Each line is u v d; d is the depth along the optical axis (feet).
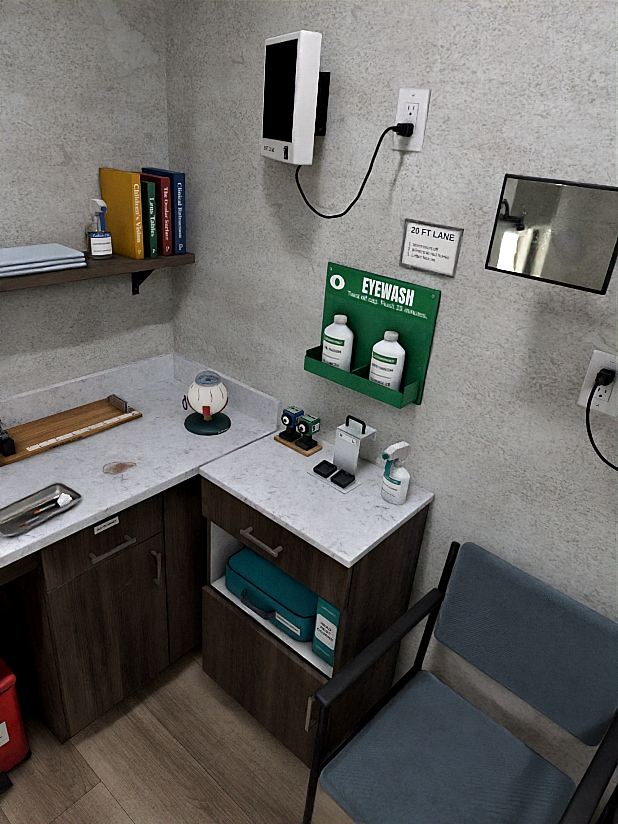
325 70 4.549
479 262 4.184
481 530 4.854
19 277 4.719
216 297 6.215
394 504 4.845
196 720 6.138
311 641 5.230
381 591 4.909
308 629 5.118
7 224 5.092
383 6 4.097
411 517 4.814
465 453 4.735
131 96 5.537
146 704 6.259
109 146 5.544
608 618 4.074
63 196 5.378
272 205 5.316
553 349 4.018
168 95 5.790
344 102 4.521
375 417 5.251
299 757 5.494
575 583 4.430
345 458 5.151
